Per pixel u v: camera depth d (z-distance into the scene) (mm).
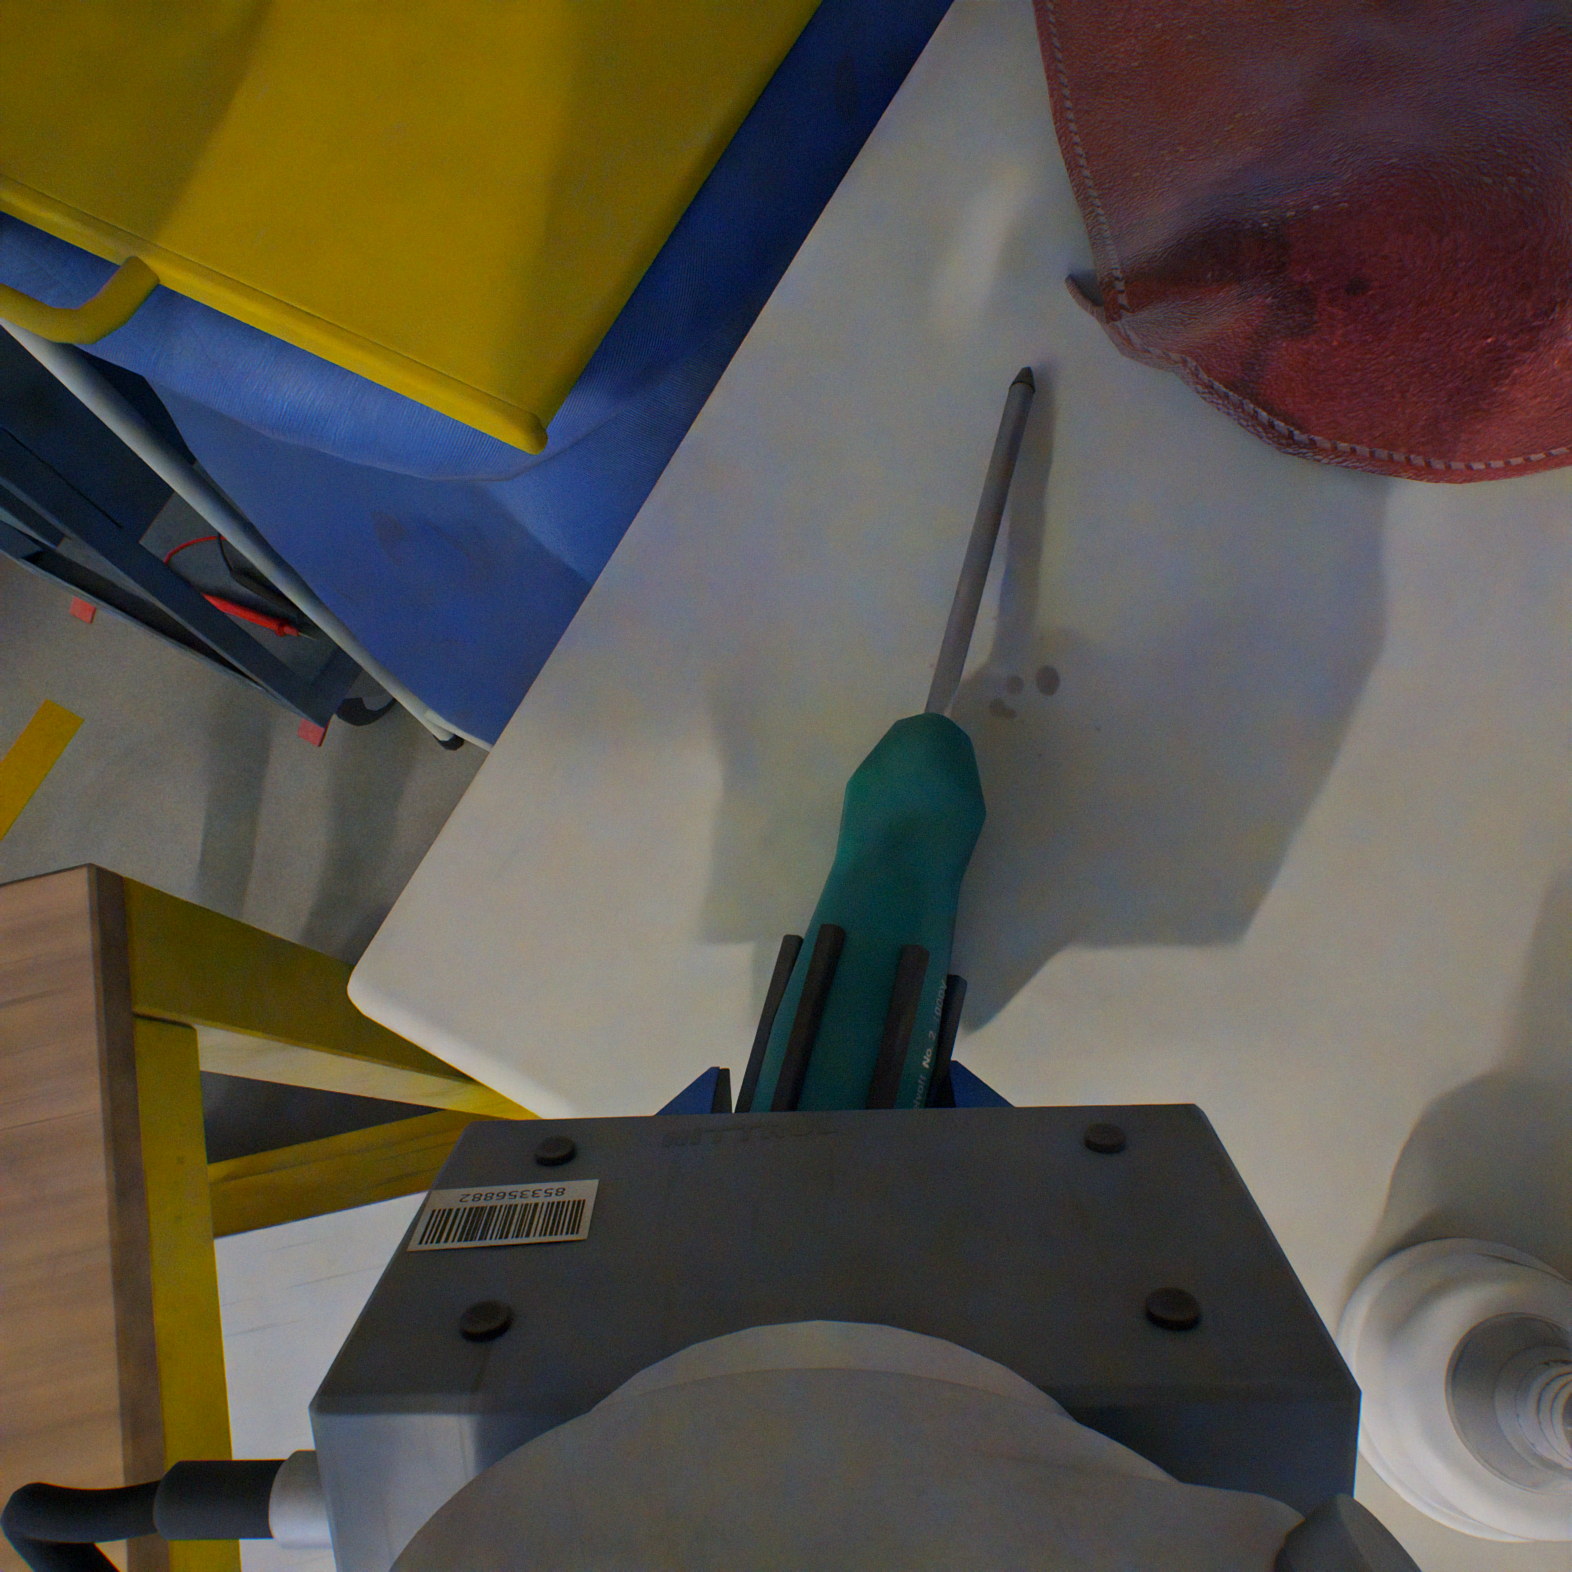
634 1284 161
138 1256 330
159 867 1221
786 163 402
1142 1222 168
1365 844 277
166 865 1221
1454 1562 240
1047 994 275
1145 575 298
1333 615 292
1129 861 281
